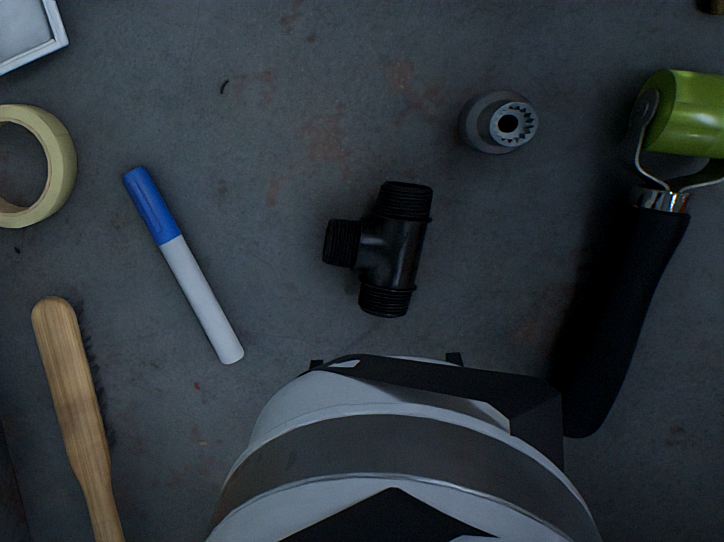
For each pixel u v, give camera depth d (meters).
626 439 0.292
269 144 0.328
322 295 0.340
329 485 0.095
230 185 0.344
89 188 0.381
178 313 0.381
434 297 0.315
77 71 0.360
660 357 0.275
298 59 0.308
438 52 0.280
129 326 0.398
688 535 0.291
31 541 0.494
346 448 0.102
